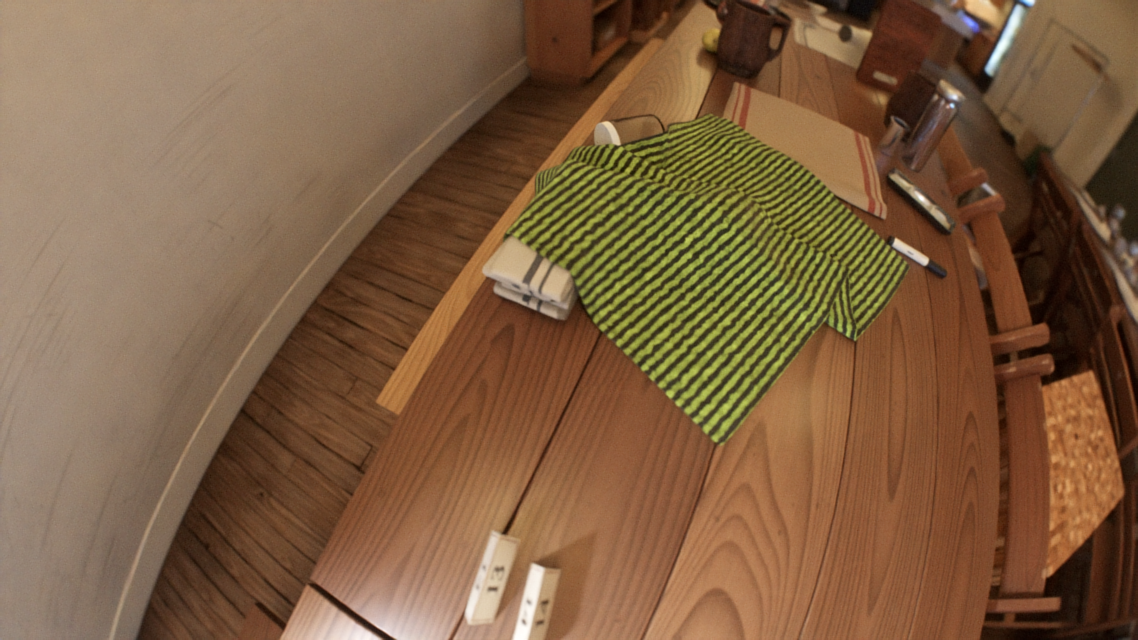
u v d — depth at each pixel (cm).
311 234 130.5
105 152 49.8
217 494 105.0
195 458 103.1
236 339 112.7
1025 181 220.3
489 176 173.4
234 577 92.2
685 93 75.1
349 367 128.9
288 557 97.7
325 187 127.8
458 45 156.0
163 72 55.0
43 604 36.8
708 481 38.9
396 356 130.9
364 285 145.3
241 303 110.5
